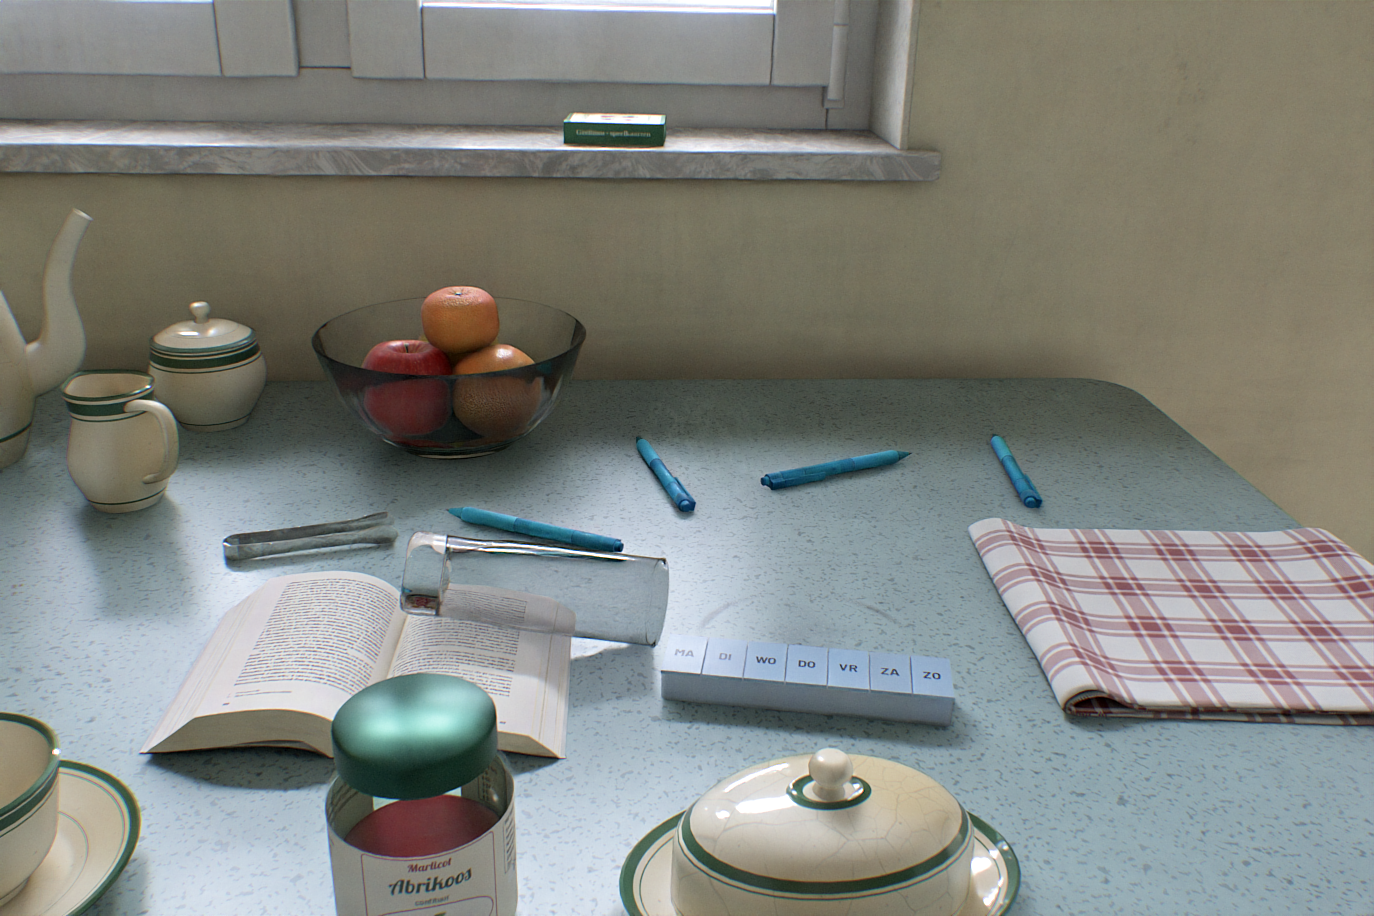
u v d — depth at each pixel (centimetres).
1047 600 76.1
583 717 66.3
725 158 111.1
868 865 49.1
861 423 107.8
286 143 108.7
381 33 116.2
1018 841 57.9
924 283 118.7
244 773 61.2
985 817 59.4
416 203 111.9
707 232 115.0
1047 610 74.9
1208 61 112.5
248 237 111.9
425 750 45.8
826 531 87.9
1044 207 116.7
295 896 53.5
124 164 107.2
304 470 95.6
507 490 93.1
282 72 116.9
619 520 88.7
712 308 118.0
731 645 69.3
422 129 118.3
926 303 119.5
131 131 112.9
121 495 86.8
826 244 116.4
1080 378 120.5
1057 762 63.6
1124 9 110.1
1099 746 65.0
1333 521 132.9
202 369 98.8
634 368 119.8
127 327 114.2
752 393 114.3
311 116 120.7
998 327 121.1
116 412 84.8
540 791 60.5
